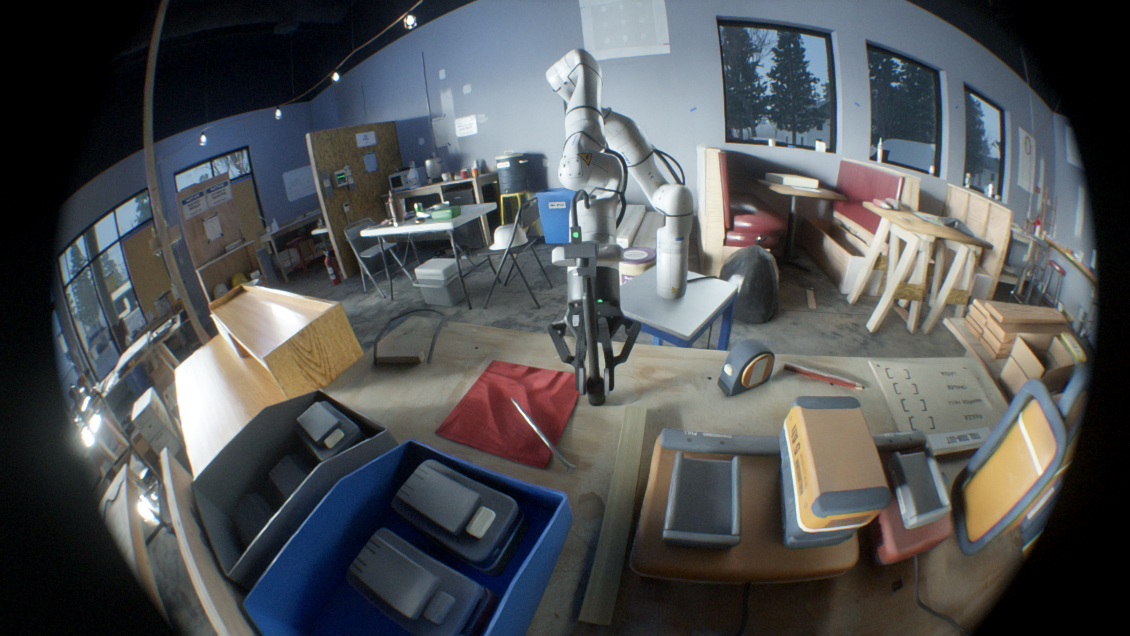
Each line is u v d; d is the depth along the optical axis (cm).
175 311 163.6
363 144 347.7
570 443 37.9
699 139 293.6
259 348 50.0
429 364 55.2
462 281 237.0
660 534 22.2
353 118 411.1
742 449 28.0
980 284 128.6
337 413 35.4
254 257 243.2
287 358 47.1
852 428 19.2
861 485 14.4
